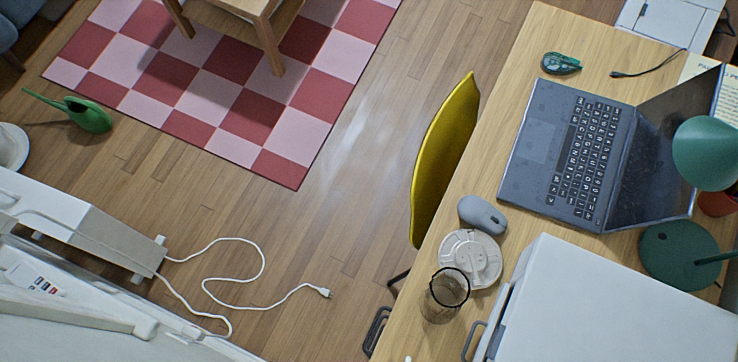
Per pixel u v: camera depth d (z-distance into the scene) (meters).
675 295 0.883
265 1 1.705
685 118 0.995
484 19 2.175
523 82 1.217
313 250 1.856
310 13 2.202
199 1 2.062
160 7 2.229
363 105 2.053
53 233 1.358
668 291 0.885
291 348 1.744
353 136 2.007
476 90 1.261
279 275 1.828
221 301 1.804
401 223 1.881
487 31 2.155
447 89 2.067
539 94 1.189
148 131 2.036
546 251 0.913
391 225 1.880
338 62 2.117
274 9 2.018
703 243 1.059
